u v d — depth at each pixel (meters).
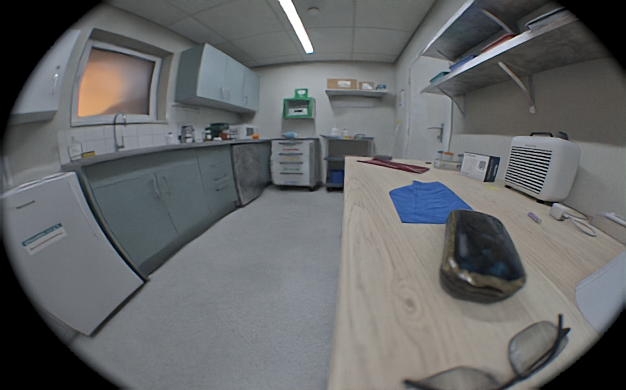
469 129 0.773
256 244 1.170
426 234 0.196
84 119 0.461
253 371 0.271
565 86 0.169
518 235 0.166
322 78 2.113
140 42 0.481
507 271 0.078
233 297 0.663
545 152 0.250
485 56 0.290
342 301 0.104
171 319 0.420
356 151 2.539
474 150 0.756
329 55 1.797
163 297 0.535
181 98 1.156
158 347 0.239
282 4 0.640
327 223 1.542
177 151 0.915
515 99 0.407
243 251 1.072
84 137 0.465
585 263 0.066
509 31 0.204
